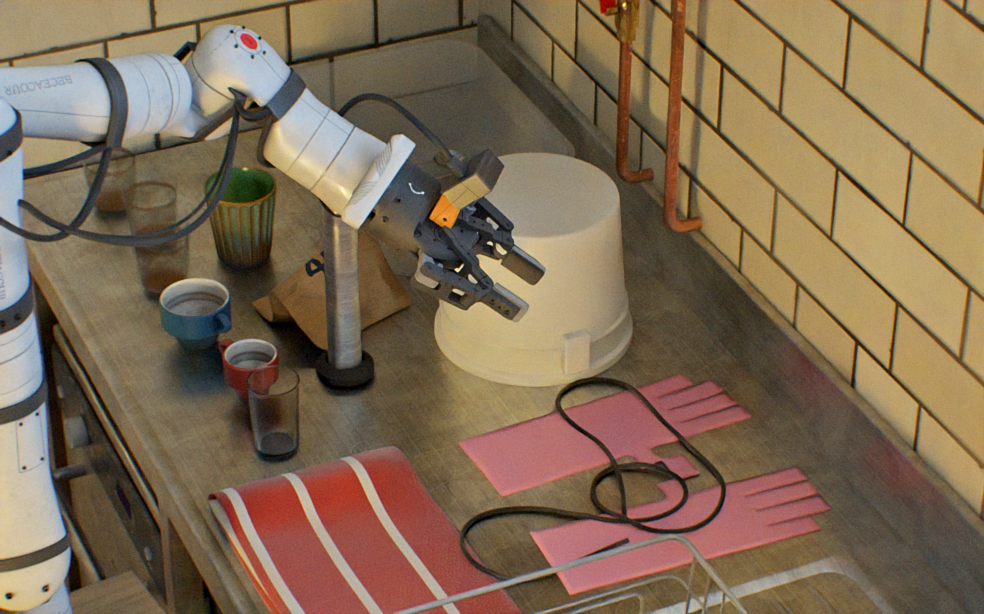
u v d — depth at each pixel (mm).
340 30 3359
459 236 2266
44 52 3192
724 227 2899
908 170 2494
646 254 3075
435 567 2597
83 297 3017
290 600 2551
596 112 3153
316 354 2921
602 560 2614
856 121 2565
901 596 2572
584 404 2839
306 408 2834
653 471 2742
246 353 2852
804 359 2757
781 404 2834
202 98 2225
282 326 2968
